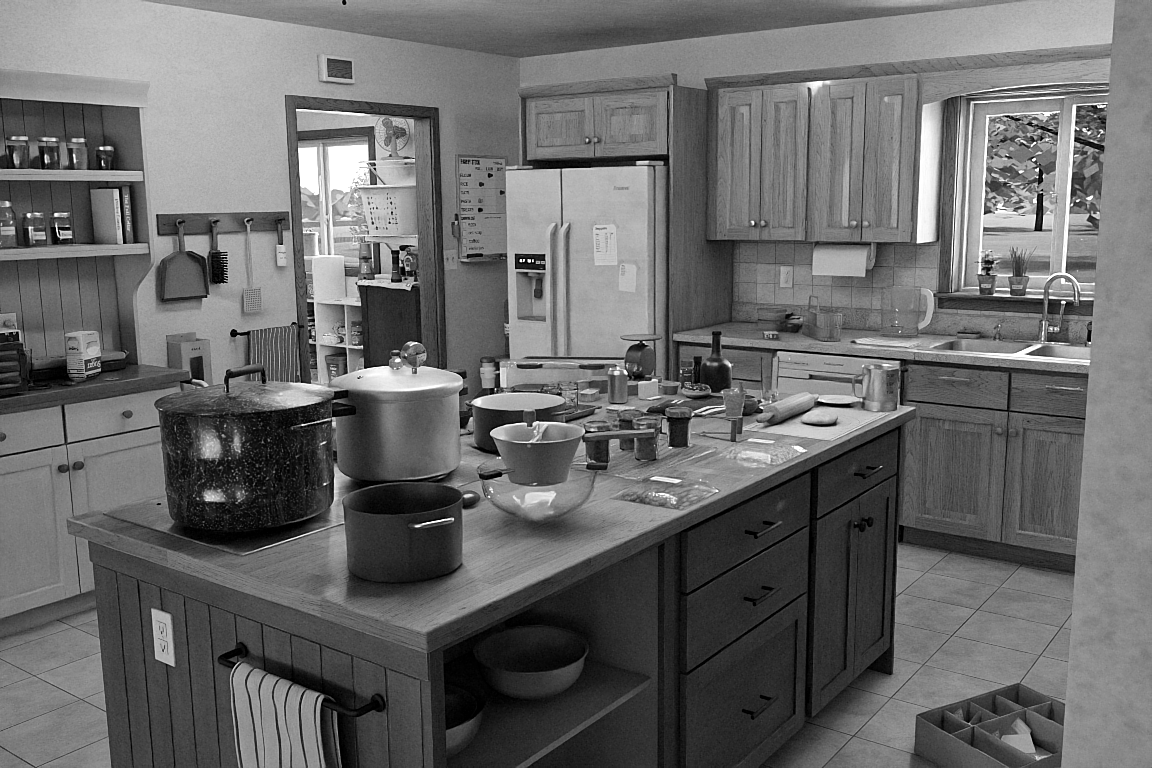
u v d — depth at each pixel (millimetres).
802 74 5146
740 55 5683
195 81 4808
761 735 2845
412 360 2579
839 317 5071
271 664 2027
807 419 3206
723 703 2650
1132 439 209
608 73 6190
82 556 4137
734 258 5867
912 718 3311
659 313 5388
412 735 1813
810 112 5177
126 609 2318
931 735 3048
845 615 3248
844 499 3136
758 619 2747
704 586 2501
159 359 4792
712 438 3055
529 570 1986
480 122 6327
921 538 4937
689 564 2432
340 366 7544
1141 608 212
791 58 5516
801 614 2963
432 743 1790
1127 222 204
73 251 4142
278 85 5165
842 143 5084
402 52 5784
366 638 1844
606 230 5373
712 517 2520
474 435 2958
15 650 3893
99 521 2324
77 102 4080
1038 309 4962
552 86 5639
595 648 2568
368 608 1810
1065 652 3774
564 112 5664
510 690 2303
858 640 3333
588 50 6249
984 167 5160
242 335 5053
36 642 3962
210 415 2126
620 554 2143
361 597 1861
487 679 2335
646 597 2455
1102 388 211
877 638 3492
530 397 3103
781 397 3666
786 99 5219
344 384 2561
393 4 4721
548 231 5522
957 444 4680
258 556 2082
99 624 2404
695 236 5527
